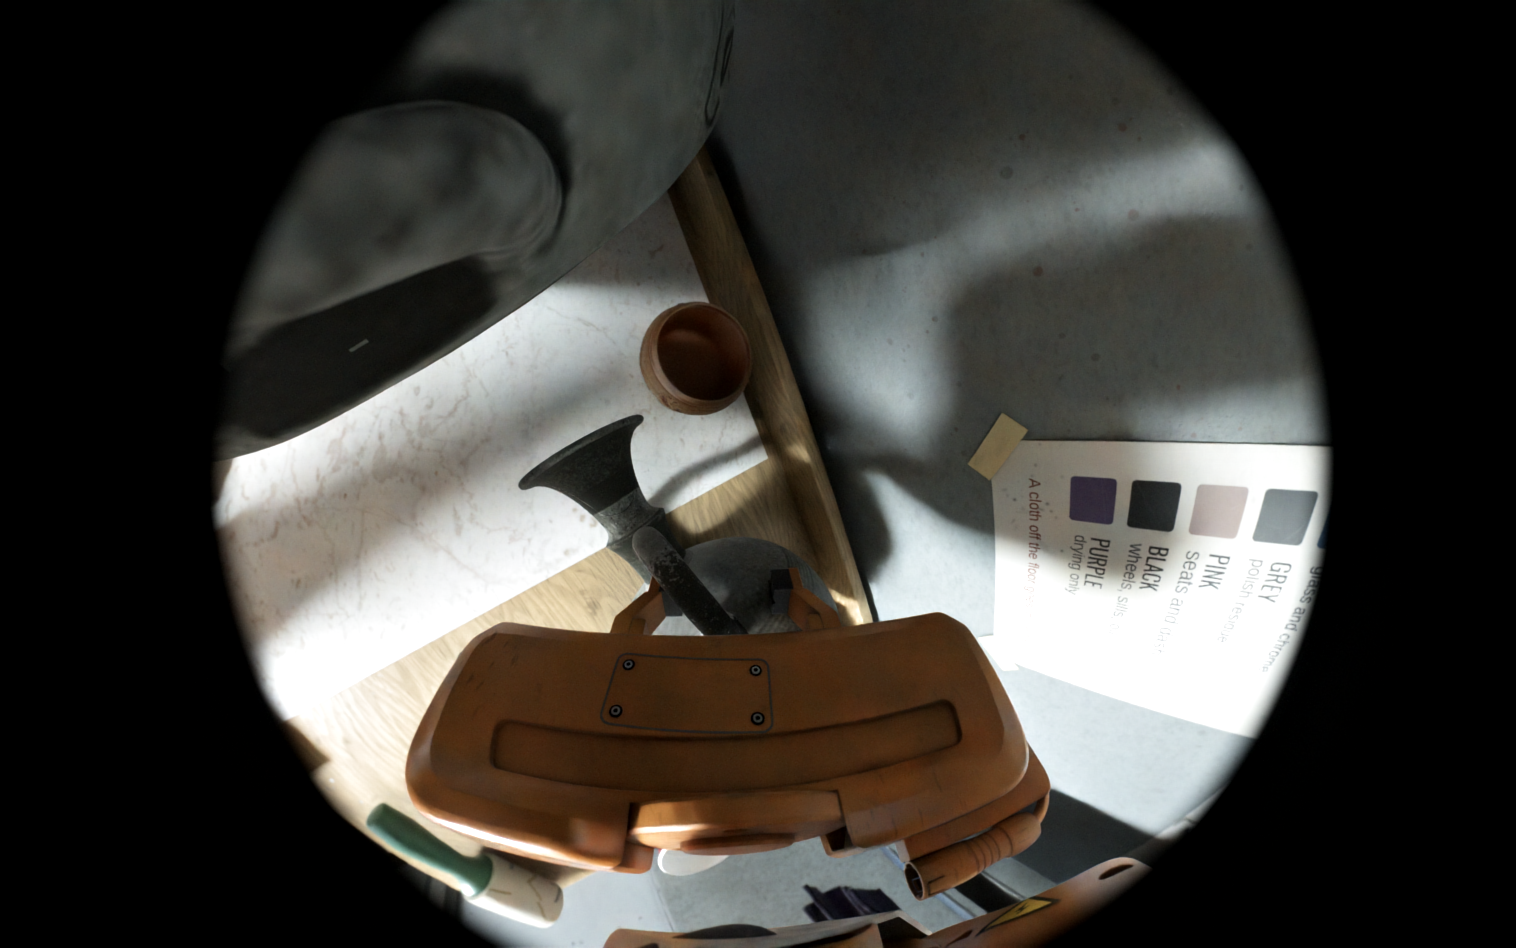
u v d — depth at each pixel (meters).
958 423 0.187
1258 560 0.059
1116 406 0.109
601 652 0.092
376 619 0.128
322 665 0.095
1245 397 0.058
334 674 0.099
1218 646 0.076
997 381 0.156
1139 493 0.108
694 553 0.193
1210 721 0.074
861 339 0.219
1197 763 0.077
